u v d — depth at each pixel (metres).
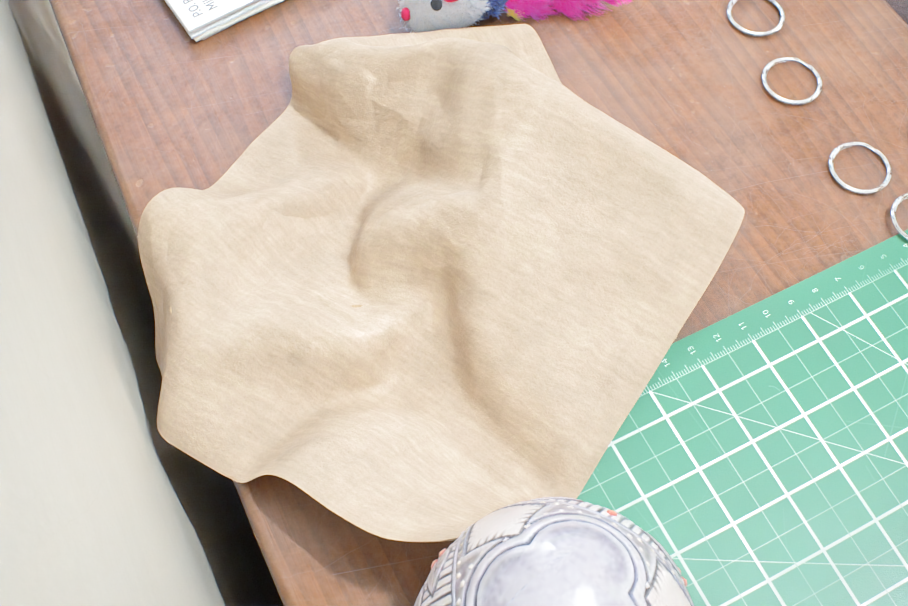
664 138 0.523
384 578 0.424
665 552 0.331
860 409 0.448
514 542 0.306
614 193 0.448
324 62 0.508
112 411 0.397
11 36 0.601
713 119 0.528
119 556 0.291
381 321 0.458
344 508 0.400
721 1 0.566
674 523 0.427
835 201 0.502
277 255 0.484
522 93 0.450
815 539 0.422
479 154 0.458
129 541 0.316
